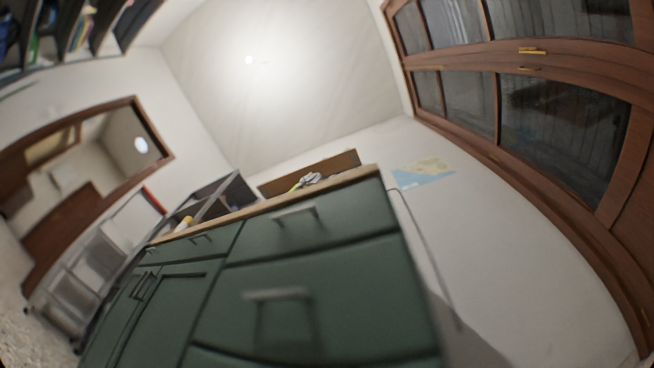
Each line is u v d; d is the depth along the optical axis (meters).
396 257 0.241
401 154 1.550
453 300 0.523
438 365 0.111
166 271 0.457
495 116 0.752
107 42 0.974
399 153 1.578
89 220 0.798
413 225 0.907
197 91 2.250
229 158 2.851
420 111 1.821
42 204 1.068
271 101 2.360
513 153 0.708
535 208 0.586
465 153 1.166
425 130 1.727
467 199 0.861
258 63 2.085
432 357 0.129
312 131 2.584
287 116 2.472
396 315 0.175
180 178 1.905
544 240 0.464
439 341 0.134
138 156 2.860
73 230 0.642
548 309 0.286
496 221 0.671
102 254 0.825
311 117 2.475
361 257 0.268
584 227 0.311
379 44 1.931
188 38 1.826
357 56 2.027
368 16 1.753
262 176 2.693
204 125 2.540
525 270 0.441
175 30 1.735
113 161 2.888
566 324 0.202
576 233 0.341
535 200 0.580
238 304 0.270
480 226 0.702
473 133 1.024
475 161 1.052
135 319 0.296
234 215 0.564
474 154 1.058
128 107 2.292
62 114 0.630
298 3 1.688
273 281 0.292
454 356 0.365
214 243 0.487
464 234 0.717
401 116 2.351
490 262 0.553
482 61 0.656
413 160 1.396
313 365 0.160
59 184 1.476
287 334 0.200
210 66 2.071
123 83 1.293
